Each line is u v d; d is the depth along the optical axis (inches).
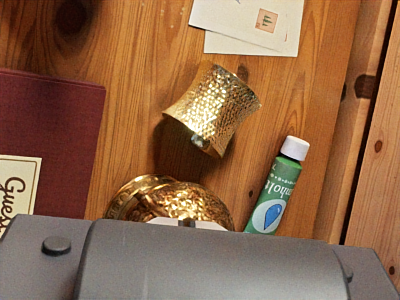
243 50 21.44
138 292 3.63
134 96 19.79
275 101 22.81
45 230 5.30
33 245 5.05
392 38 23.25
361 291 5.02
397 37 23.05
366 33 24.33
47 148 17.67
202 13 20.18
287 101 23.11
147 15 19.28
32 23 17.53
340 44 23.71
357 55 24.72
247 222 23.67
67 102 17.62
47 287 4.54
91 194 19.93
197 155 21.65
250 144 22.74
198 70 20.11
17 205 17.65
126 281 3.66
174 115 19.08
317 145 24.49
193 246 3.97
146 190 20.33
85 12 18.24
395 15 23.16
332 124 24.61
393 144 23.06
